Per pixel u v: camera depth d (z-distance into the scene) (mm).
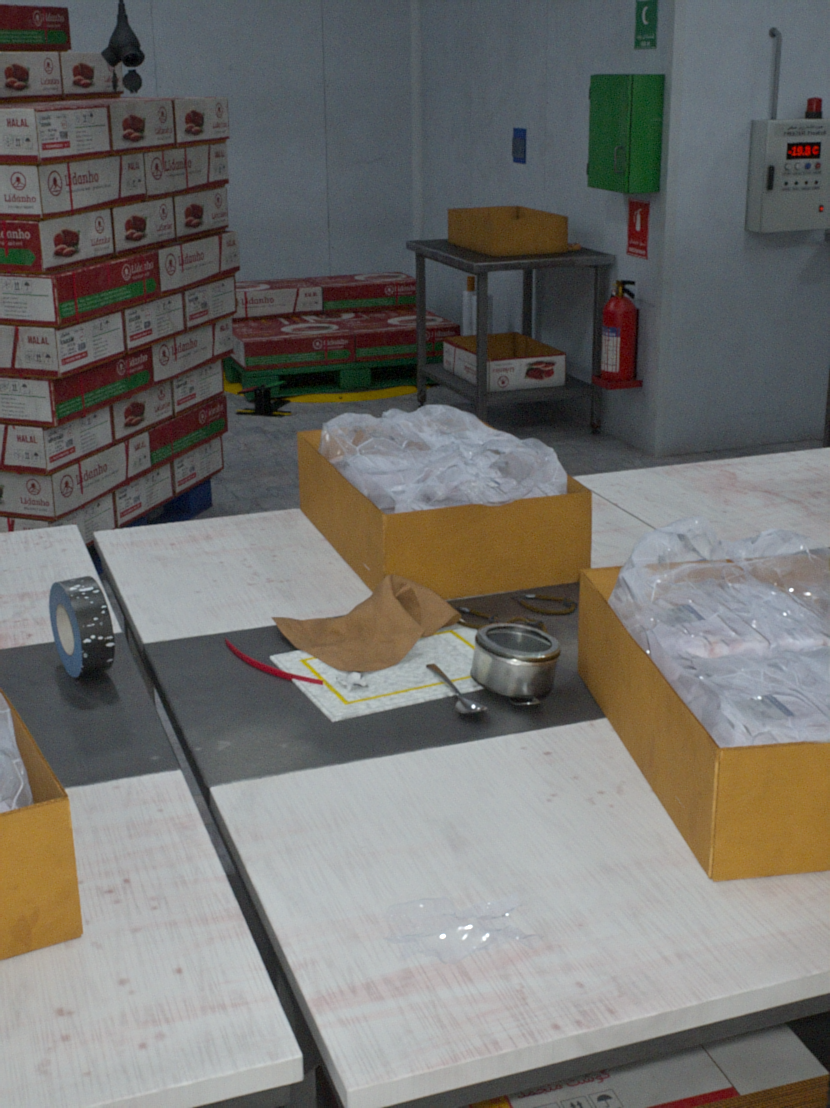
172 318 4993
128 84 4094
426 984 1413
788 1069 2073
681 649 1842
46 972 1438
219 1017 1368
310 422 7104
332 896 1563
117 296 4605
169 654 2203
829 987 1436
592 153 6264
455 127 8193
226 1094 1299
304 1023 1452
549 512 2419
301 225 8685
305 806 1751
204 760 1869
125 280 4641
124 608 2436
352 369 7638
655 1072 2070
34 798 1600
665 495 2967
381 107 8628
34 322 4356
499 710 2002
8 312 4378
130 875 1607
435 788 1791
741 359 6413
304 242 8724
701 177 6067
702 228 6143
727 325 6334
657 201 6117
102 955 1464
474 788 1790
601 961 1445
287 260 8723
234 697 2052
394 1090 1287
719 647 1832
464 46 7923
